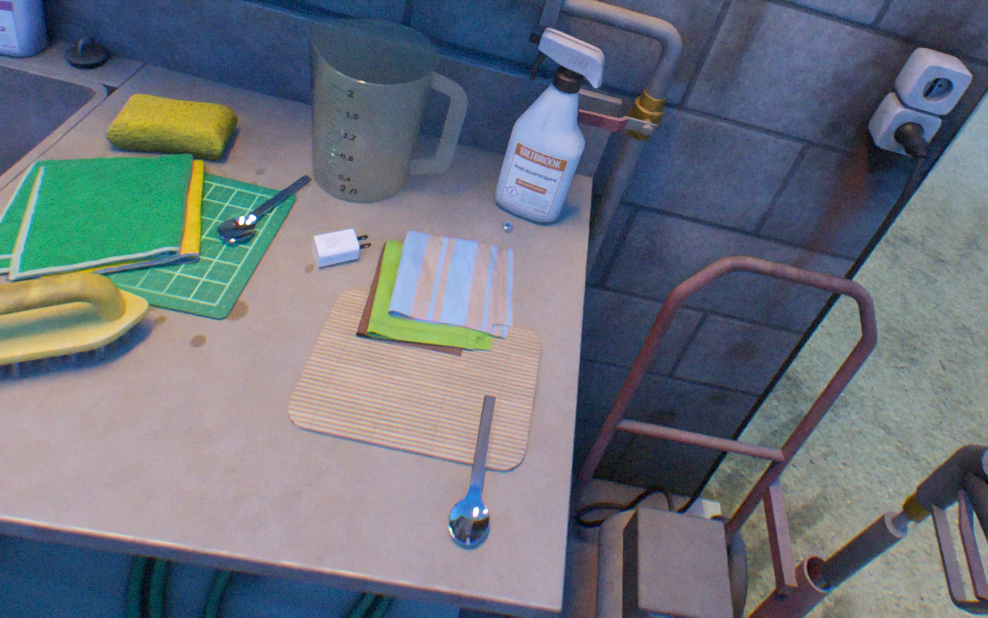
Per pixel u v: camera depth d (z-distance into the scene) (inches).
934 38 36.53
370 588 21.88
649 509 43.62
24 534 20.61
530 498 24.90
